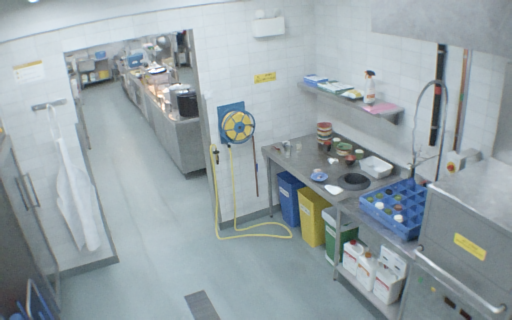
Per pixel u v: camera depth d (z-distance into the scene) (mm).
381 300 2651
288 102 3769
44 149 2911
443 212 1805
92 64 11103
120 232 4097
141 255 3706
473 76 2135
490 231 1541
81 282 3360
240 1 3160
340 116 3616
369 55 2997
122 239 3974
